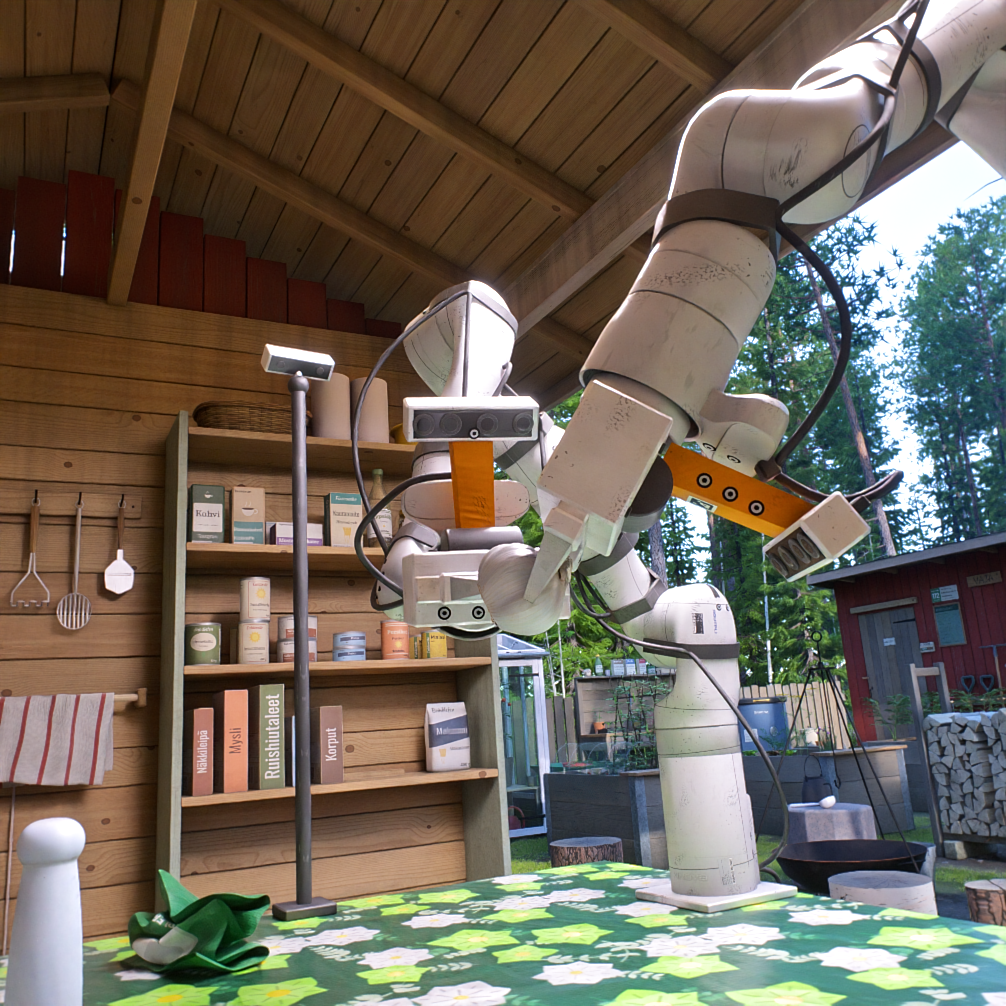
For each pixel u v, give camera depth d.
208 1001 0.725
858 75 0.514
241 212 2.837
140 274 2.657
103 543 2.388
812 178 0.486
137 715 2.326
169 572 2.316
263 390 2.691
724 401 0.475
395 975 0.764
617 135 2.167
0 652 2.221
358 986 0.739
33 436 2.373
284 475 2.657
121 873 2.225
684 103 2.034
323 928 0.970
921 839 6.321
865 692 10.797
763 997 0.641
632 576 1.065
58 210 2.593
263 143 2.524
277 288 2.845
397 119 2.309
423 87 2.193
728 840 0.966
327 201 2.632
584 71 2.029
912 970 0.680
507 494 0.651
